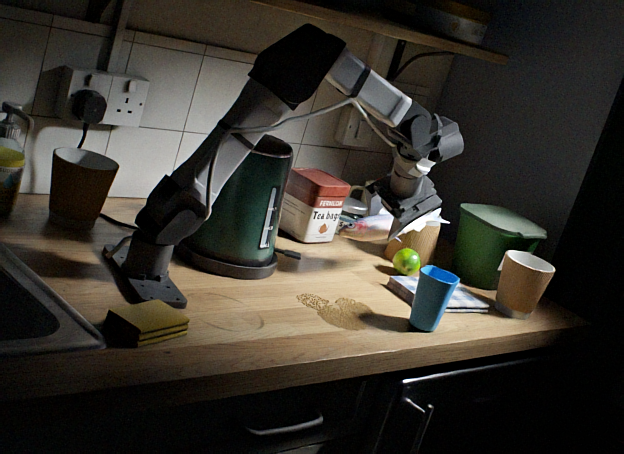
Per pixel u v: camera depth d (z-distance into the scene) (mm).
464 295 1839
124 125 1676
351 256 1897
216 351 1308
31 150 1602
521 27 2174
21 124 1570
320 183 1849
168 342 1286
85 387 1110
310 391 1486
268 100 1422
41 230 1503
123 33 1621
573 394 2507
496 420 1874
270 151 1556
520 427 1965
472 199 2259
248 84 1448
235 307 1471
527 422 1979
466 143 2270
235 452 1404
